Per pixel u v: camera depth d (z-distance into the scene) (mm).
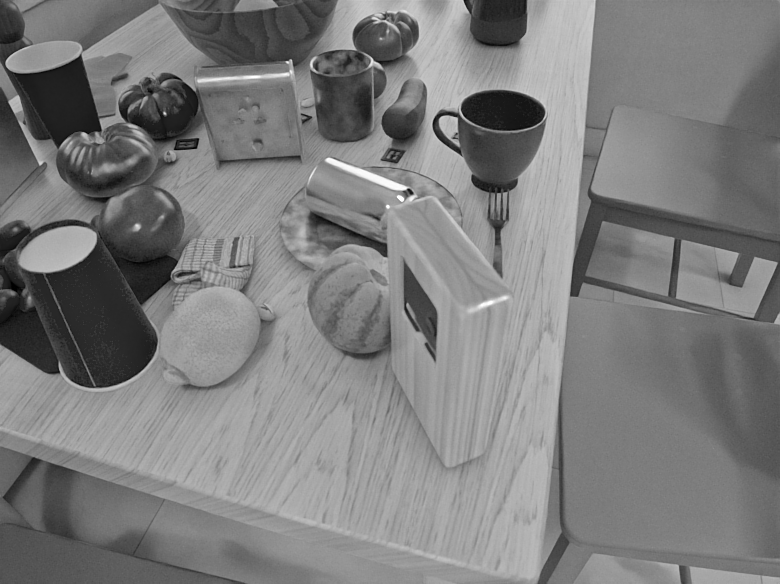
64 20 1628
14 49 722
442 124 812
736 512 720
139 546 1148
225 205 687
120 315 471
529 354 522
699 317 955
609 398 847
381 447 459
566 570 780
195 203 691
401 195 582
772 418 815
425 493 431
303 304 570
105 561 690
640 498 737
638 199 1187
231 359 473
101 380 491
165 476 443
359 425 473
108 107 866
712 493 739
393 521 416
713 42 1761
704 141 1345
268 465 449
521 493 429
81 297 435
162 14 1147
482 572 392
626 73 1902
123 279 478
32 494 1227
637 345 916
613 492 744
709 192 1202
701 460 772
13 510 972
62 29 1628
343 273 463
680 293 1626
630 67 1885
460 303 321
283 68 667
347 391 497
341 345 482
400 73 929
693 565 740
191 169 743
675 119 1419
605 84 1946
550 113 831
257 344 535
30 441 469
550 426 469
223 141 722
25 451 492
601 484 752
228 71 664
